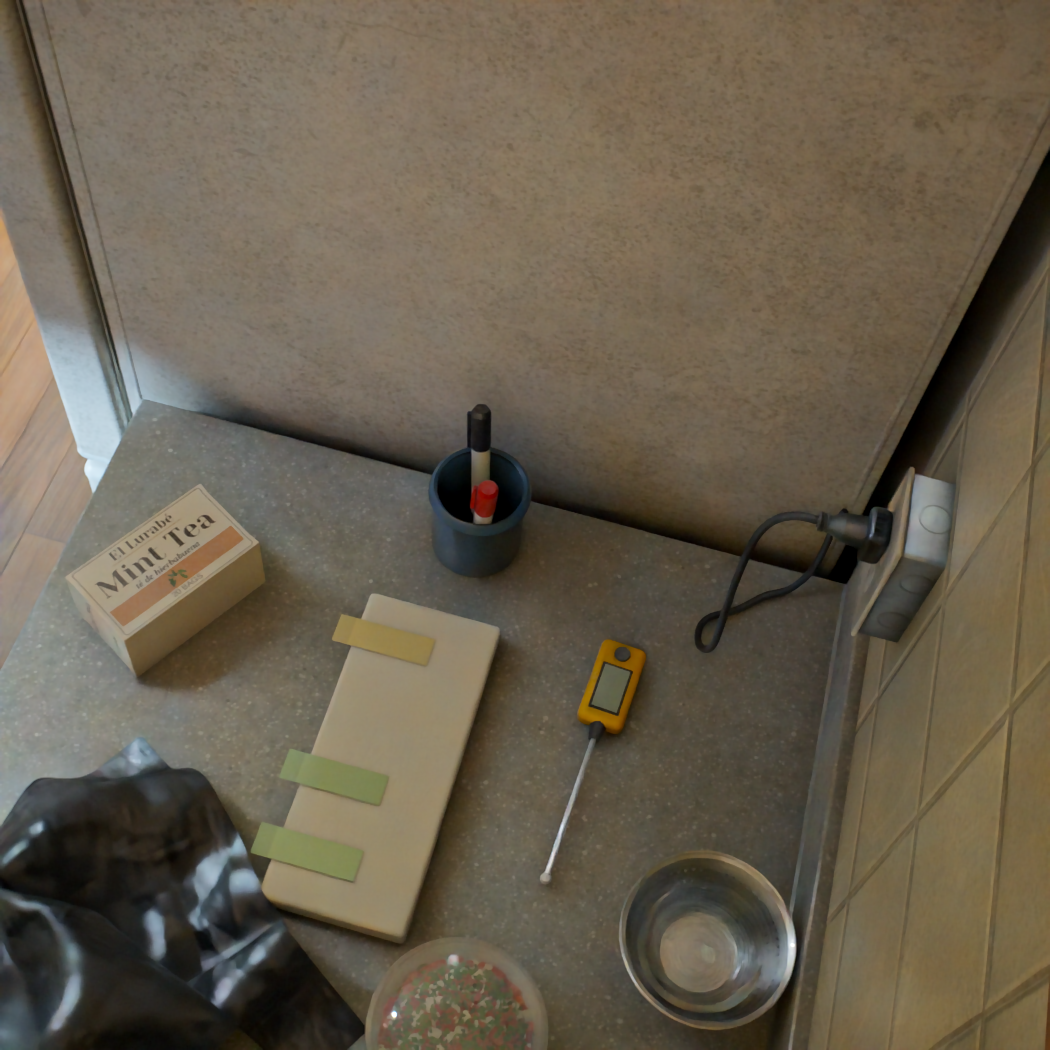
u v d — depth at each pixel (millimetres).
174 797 1052
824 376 1059
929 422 1165
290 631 1174
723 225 961
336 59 930
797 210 934
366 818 1069
